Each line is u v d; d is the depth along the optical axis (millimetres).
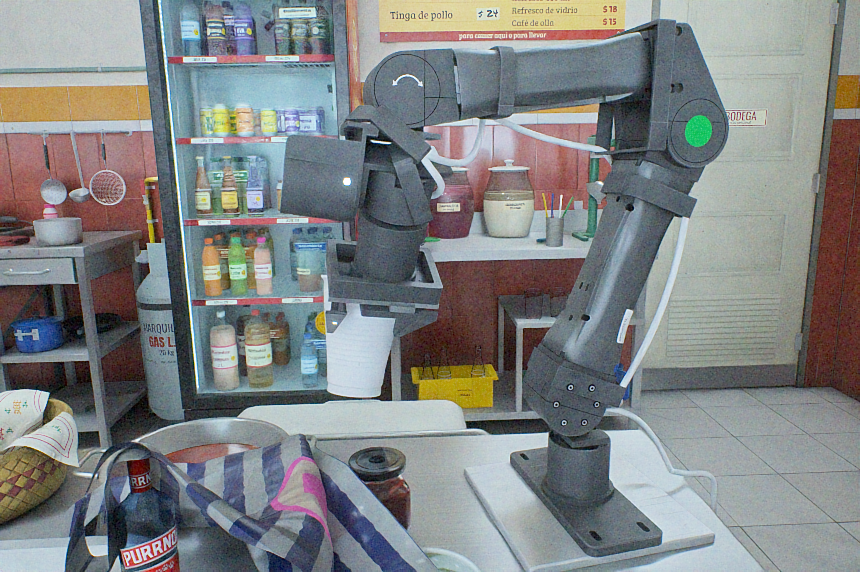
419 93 501
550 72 516
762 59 2918
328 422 1156
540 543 562
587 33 2861
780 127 2982
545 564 533
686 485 675
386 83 494
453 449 767
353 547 527
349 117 512
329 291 544
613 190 577
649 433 667
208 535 601
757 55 2911
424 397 2641
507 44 2864
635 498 632
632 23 2867
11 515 625
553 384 572
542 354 605
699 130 539
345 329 648
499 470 693
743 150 2997
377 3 2806
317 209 501
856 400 3081
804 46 2909
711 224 3065
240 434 769
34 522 628
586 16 2846
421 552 515
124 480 606
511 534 576
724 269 3119
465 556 562
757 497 2237
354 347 649
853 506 2169
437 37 2839
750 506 2181
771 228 3082
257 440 761
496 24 2838
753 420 2876
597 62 524
